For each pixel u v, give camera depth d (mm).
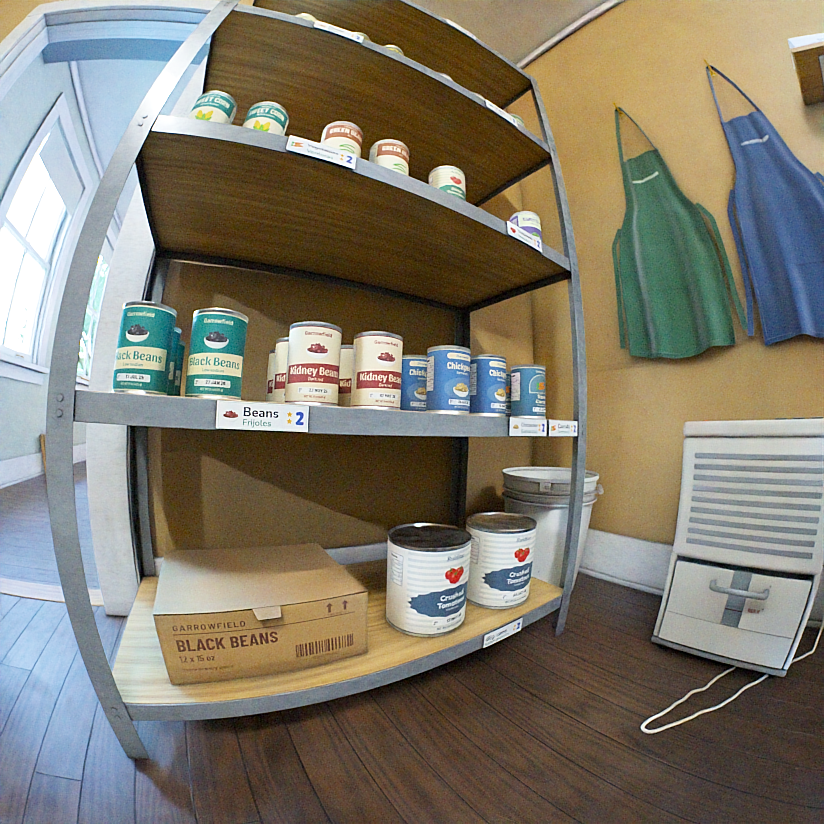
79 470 1967
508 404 763
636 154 842
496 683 512
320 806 231
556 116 1122
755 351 597
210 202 490
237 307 760
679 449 794
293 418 378
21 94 451
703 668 397
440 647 493
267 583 464
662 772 208
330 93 579
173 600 355
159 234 562
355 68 509
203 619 345
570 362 1158
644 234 843
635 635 591
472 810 231
